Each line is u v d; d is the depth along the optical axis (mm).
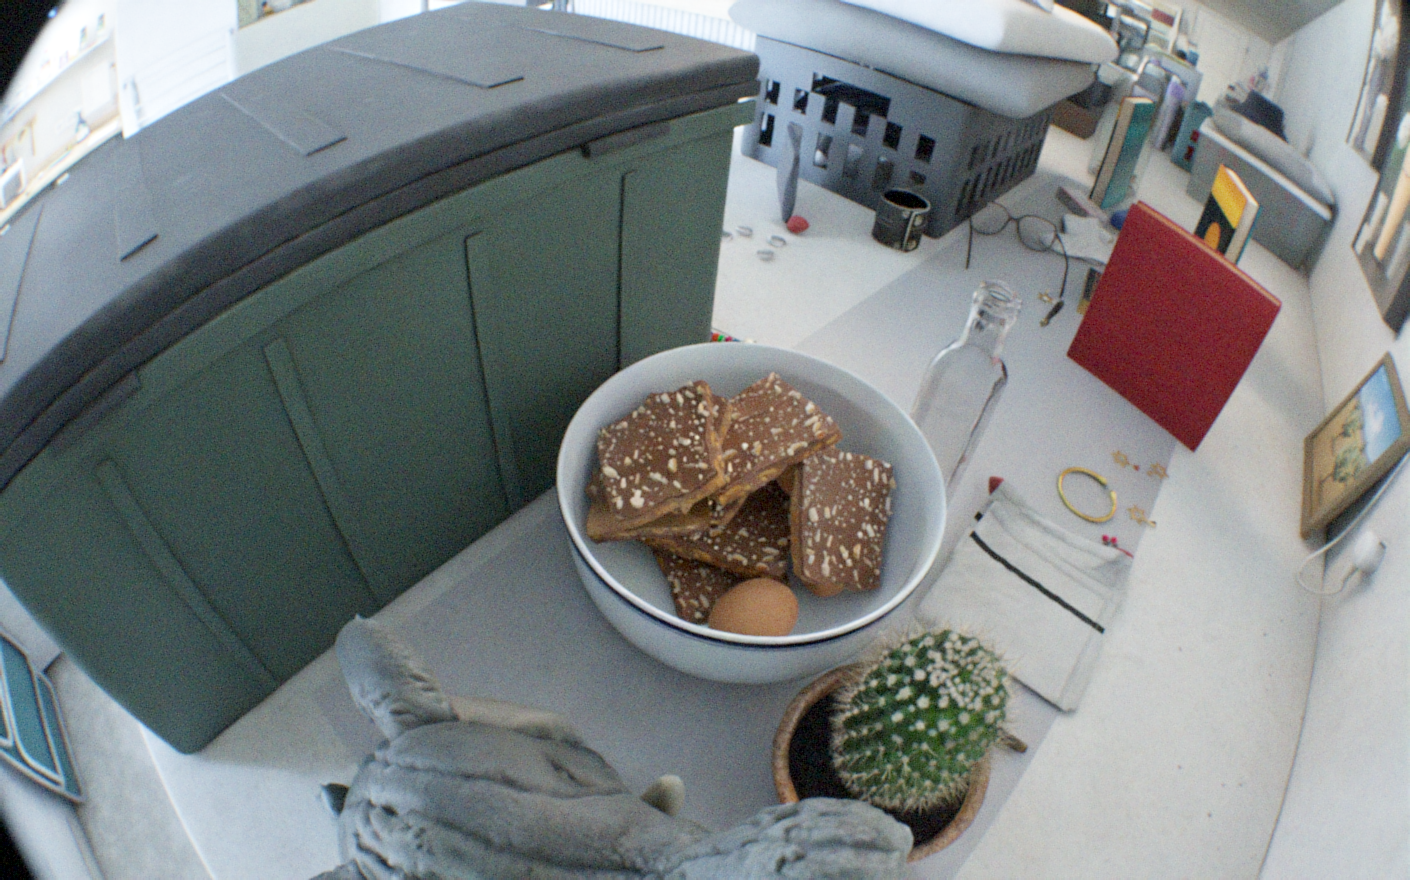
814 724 344
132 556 235
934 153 791
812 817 139
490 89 319
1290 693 442
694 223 472
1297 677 454
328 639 395
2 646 804
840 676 359
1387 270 563
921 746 247
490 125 293
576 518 413
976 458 595
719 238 507
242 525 296
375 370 327
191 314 214
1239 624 494
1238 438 680
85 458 191
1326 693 410
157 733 285
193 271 205
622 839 175
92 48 1573
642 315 488
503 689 408
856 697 298
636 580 454
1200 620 495
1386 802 219
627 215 411
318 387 301
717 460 388
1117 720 429
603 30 428
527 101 306
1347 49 1056
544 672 421
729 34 1256
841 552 428
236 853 285
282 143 272
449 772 175
